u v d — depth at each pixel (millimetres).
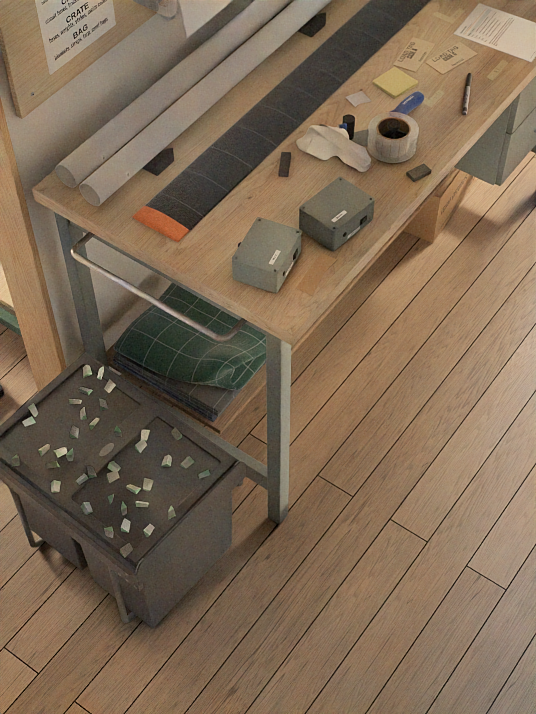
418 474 3054
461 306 3409
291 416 3171
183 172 2494
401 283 3465
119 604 2691
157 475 2553
